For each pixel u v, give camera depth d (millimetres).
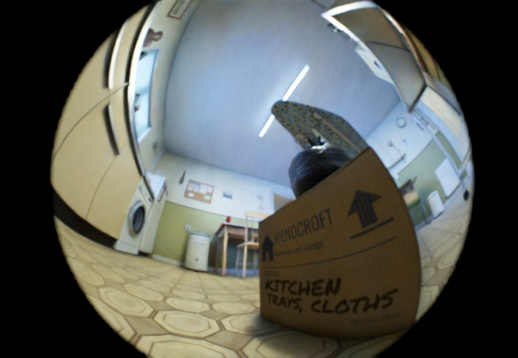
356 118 2035
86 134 161
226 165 3128
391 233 97
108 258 229
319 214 215
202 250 1601
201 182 2677
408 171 1329
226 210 2605
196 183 2594
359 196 158
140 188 1020
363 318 60
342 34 764
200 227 2146
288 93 1727
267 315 199
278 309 187
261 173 3404
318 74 1474
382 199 124
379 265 93
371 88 1433
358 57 1030
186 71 1328
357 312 75
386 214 112
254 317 210
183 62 1183
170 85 1447
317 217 216
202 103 1854
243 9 579
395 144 1630
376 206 129
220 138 2493
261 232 359
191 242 1608
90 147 222
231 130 2361
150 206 1390
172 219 1947
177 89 1545
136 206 916
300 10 554
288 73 1517
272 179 3617
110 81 160
